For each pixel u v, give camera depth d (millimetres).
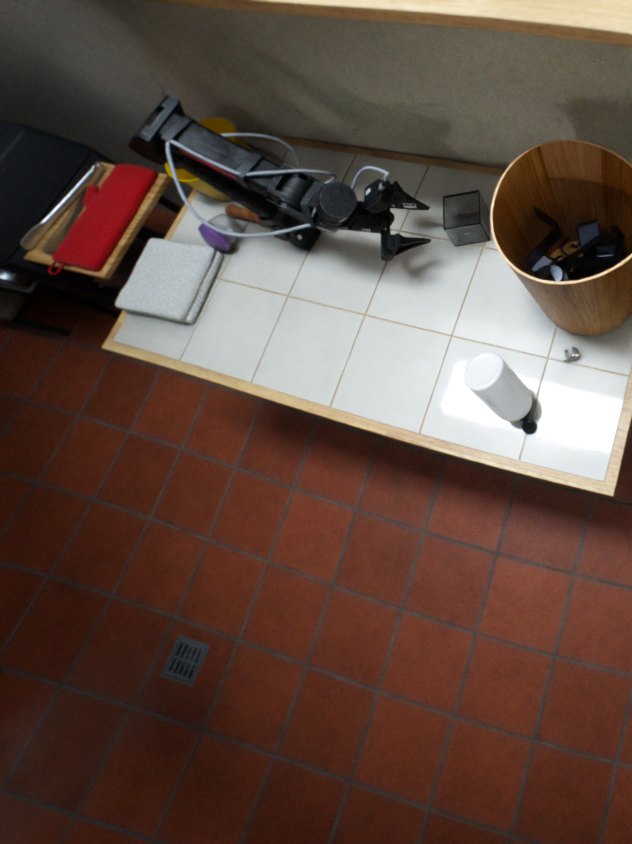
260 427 1703
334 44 876
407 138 1130
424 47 847
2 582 1522
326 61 925
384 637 1465
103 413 1723
